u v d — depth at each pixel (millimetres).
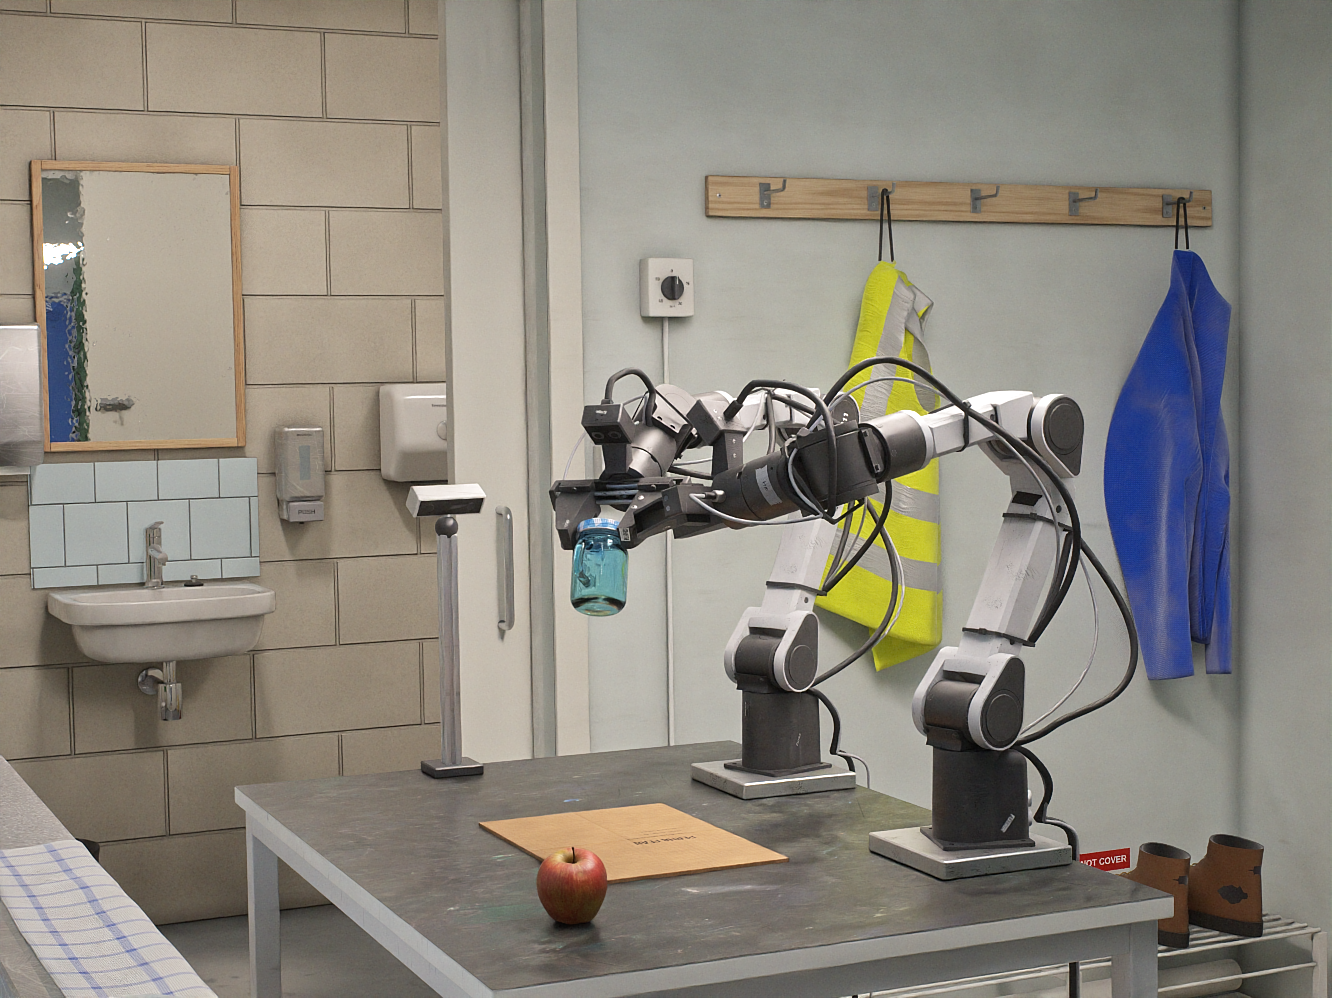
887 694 3859
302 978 4768
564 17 3513
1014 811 1988
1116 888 1885
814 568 2397
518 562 3657
